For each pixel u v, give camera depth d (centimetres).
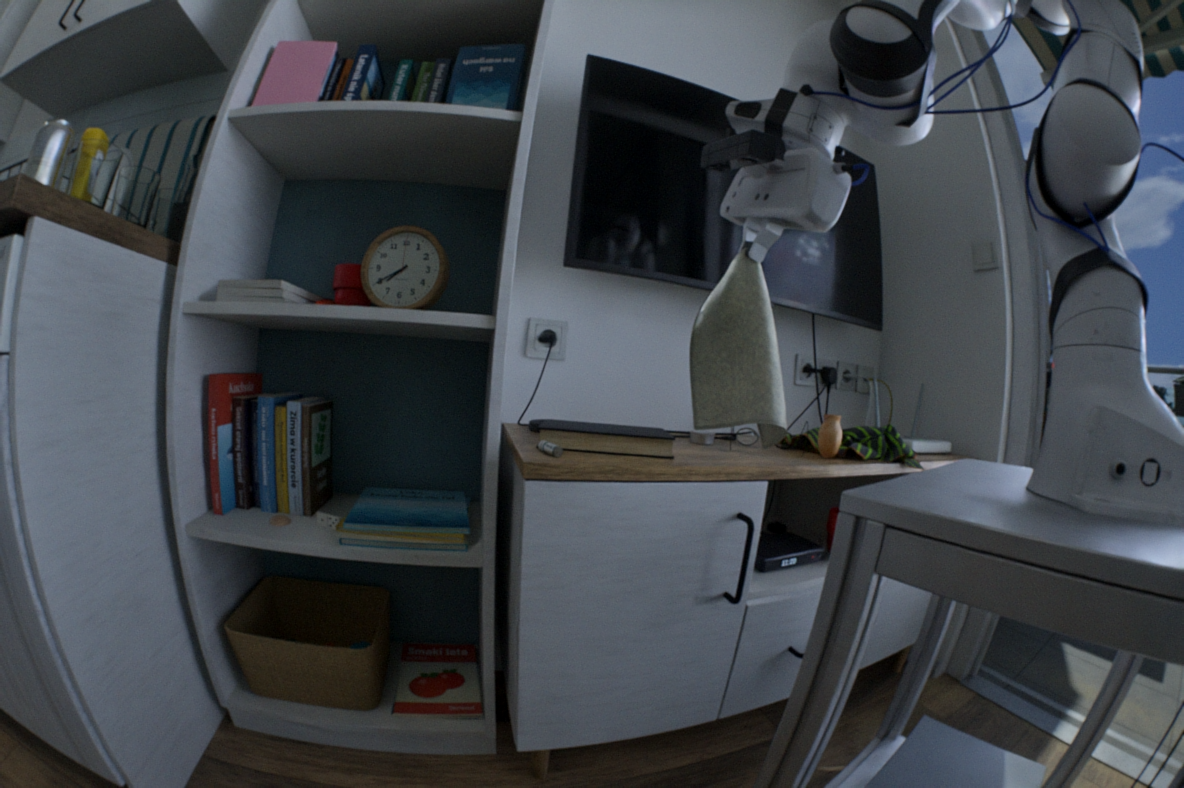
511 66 60.8
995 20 20.9
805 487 98.5
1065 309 23.3
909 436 94.5
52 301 21.9
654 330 96.1
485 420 73.3
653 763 64.7
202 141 61.8
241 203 56.8
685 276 84.6
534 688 52.7
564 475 51.5
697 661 59.3
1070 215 22.8
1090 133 14.0
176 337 45.0
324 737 55.4
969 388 85.0
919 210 98.0
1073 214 22.2
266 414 60.3
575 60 86.4
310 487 63.9
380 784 50.4
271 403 60.5
